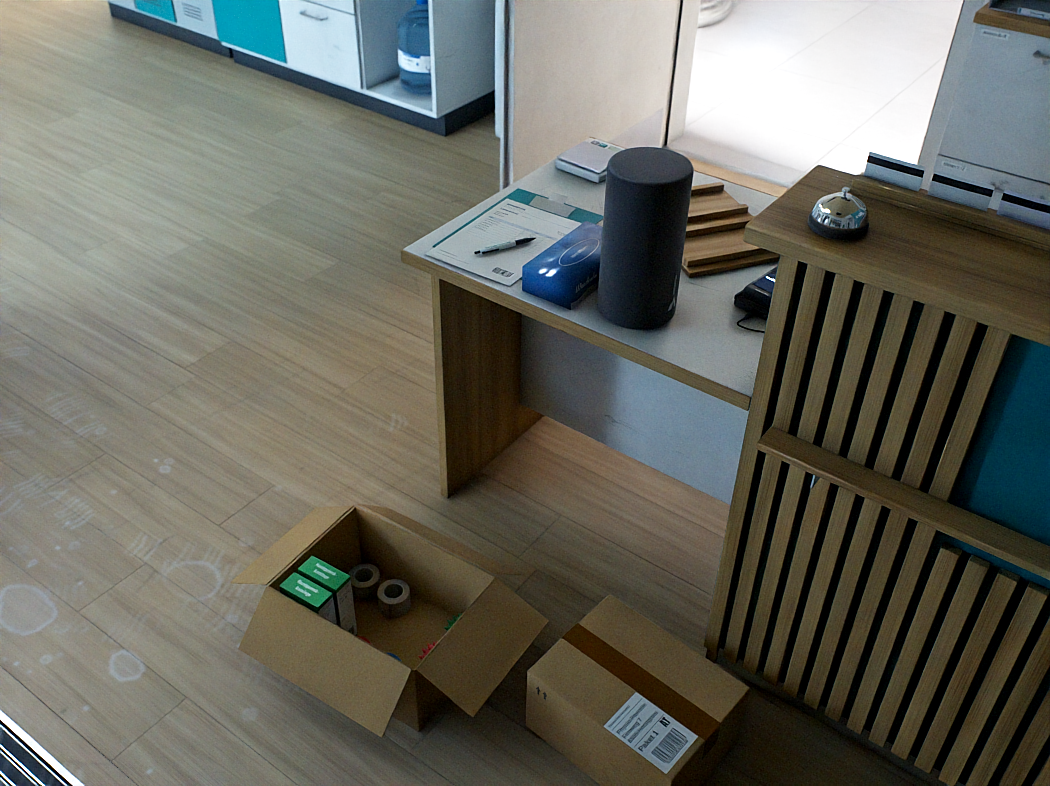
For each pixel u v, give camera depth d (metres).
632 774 1.888
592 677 1.970
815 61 5.053
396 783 1.986
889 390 1.584
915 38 5.326
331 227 3.678
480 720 2.098
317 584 2.138
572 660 2.000
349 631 2.217
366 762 2.020
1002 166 3.046
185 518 2.530
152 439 2.758
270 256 3.512
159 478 2.640
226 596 2.340
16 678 2.161
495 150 4.204
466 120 4.368
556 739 2.025
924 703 1.845
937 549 1.683
